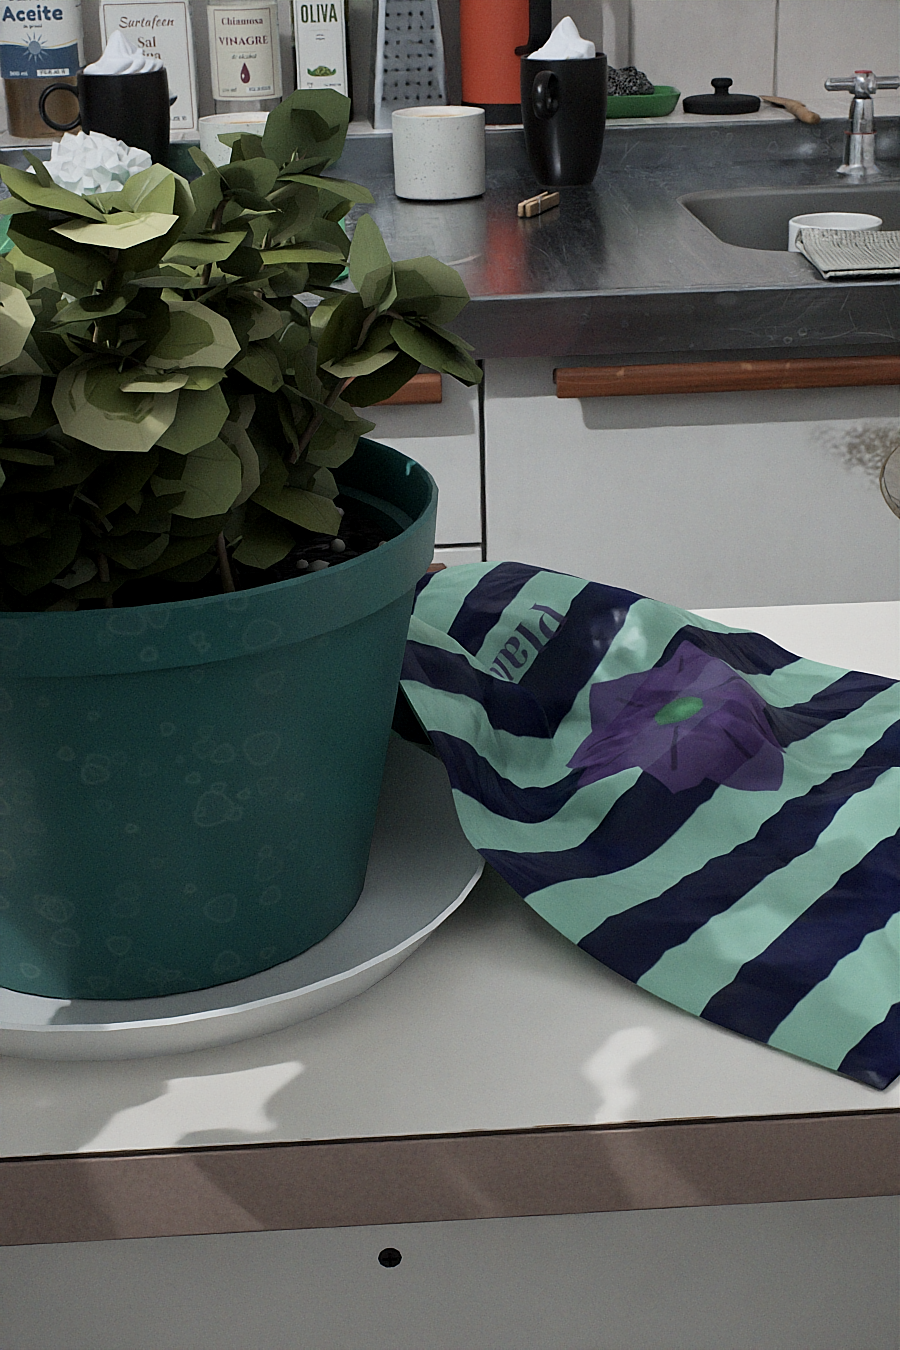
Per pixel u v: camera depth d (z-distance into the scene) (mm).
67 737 472
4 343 400
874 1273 521
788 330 1440
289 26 2081
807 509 1527
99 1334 513
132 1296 509
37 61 1970
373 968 505
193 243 464
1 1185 463
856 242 1550
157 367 444
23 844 491
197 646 461
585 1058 492
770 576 1545
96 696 466
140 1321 512
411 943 512
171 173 429
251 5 2015
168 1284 509
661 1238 513
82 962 509
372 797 542
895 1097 473
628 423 1493
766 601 1552
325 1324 516
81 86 1805
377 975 515
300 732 495
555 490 1509
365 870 562
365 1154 466
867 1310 525
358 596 485
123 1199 466
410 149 1820
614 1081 482
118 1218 468
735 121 1989
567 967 532
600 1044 497
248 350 496
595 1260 514
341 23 2009
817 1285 521
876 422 1505
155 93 1806
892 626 757
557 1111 471
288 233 530
